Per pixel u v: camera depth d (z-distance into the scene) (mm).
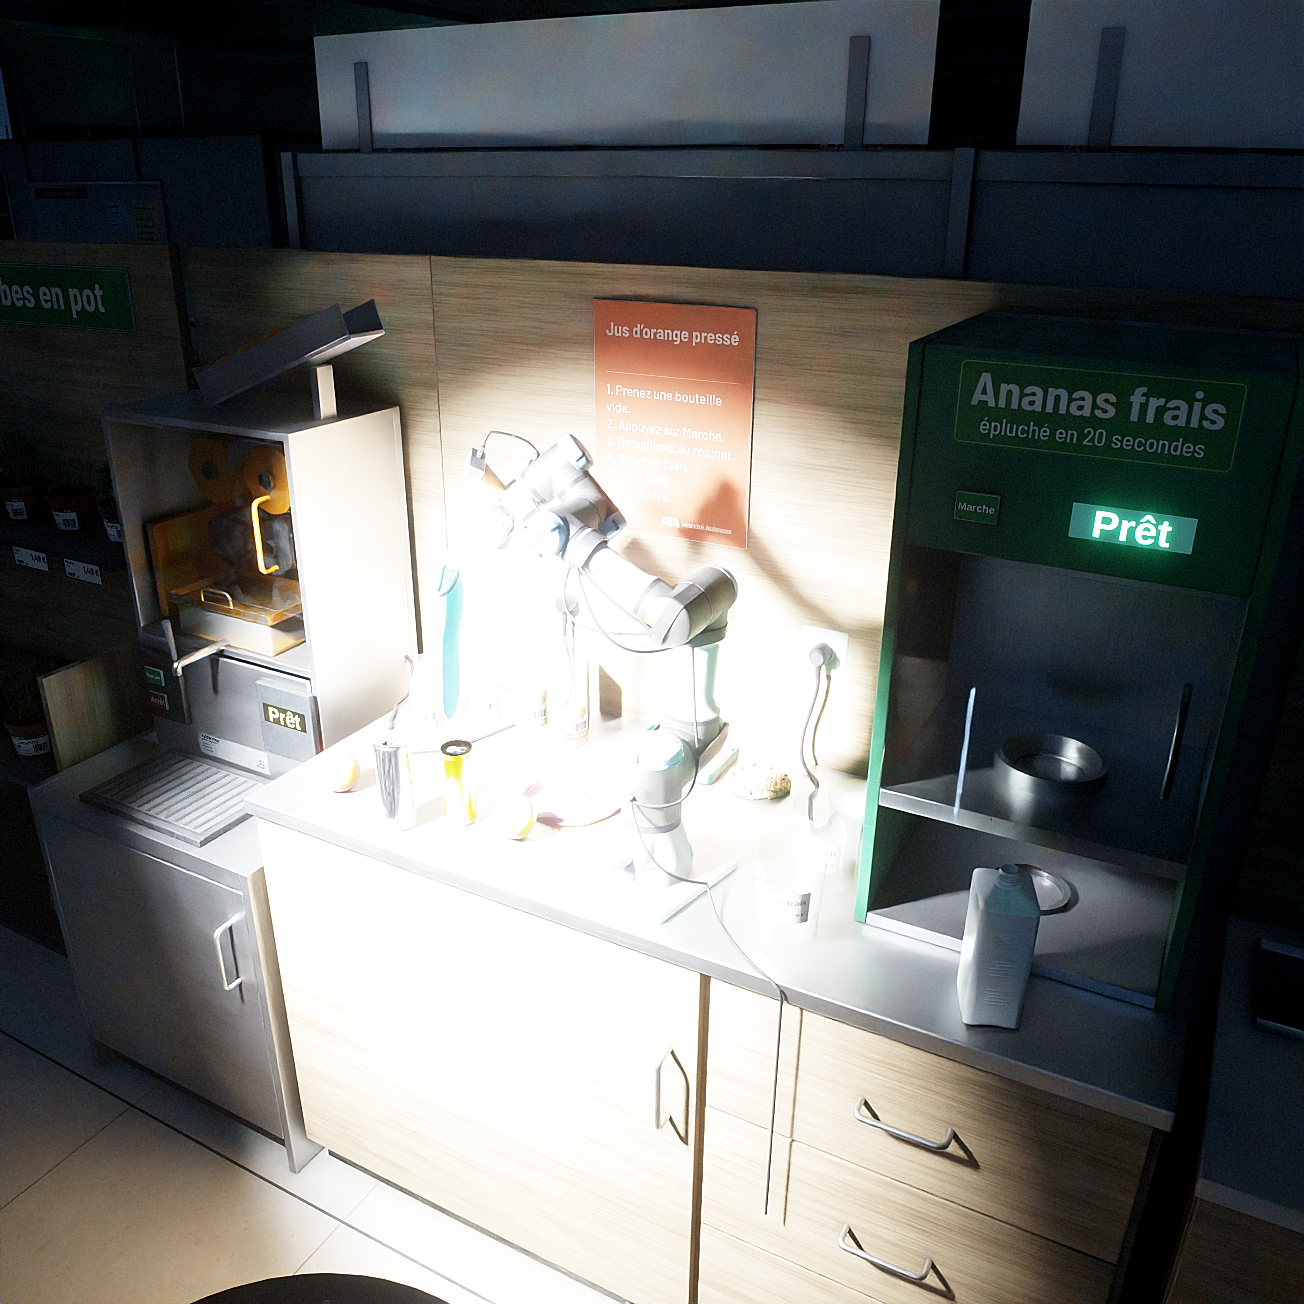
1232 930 1692
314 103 13336
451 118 2018
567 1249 1910
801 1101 1534
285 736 2159
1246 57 1431
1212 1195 1262
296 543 1999
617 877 1651
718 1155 1650
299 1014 2054
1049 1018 1398
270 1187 2196
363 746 2057
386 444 2146
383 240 2160
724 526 1928
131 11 9216
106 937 2265
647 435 1939
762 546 1912
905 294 1656
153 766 2270
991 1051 1345
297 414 2077
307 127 13316
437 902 1756
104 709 2418
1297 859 1660
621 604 2092
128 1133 2314
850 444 1776
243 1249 2064
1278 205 1457
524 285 1959
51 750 2546
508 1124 1866
